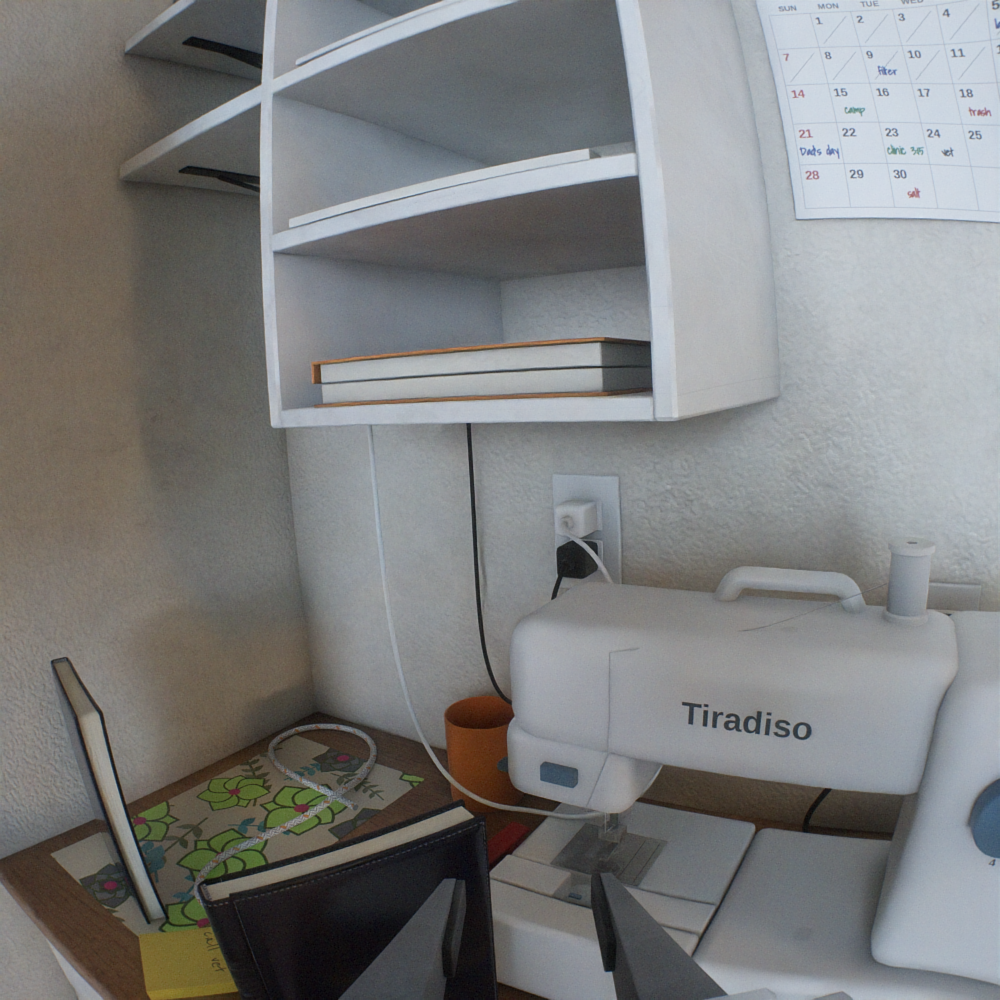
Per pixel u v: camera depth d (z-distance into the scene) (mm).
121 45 617
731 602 429
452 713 741
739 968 347
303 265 483
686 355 343
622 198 368
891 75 448
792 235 541
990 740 263
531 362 383
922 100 439
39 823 597
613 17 350
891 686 312
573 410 360
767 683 348
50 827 608
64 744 637
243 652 853
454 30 368
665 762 391
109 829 476
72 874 546
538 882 465
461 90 470
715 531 626
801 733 339
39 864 551
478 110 515
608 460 672
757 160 523
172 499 761
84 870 557
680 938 387
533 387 385
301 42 453
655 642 387
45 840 597
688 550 643
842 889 398
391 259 533
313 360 498
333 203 502
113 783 482
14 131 534
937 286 480
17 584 600
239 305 823
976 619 356
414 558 819
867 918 359
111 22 596
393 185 557
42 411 619
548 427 700
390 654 866
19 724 592
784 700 342
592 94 483
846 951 334
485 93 479
